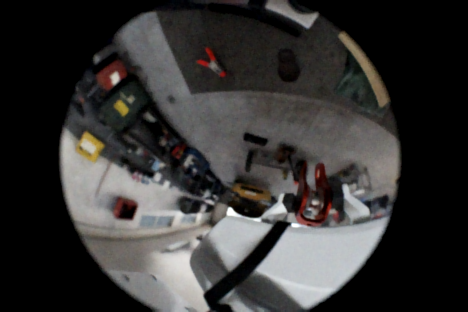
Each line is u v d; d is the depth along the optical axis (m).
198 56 0.231
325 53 0.114
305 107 0.928
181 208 3.468
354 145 0.940
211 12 0.102
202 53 0.221
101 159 1.075
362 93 0.123
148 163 2.190
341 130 0.905
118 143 1.392
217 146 2.447
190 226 4.556
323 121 0.956
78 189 0.559
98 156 1.009
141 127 1.833
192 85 0.339
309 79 0.198
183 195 3.783
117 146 1.381
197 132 2.152
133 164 1.796
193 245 2.969
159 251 1.791
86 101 0.535
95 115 0.804
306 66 0.171
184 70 0.283
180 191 3.578
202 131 2.058
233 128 1.686
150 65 0.879
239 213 3.146
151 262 1.246
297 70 0.186
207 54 0.222
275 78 0.239
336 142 1.095
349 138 0.915
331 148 1.232
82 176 0.677
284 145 1.629
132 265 0.824
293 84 0.232
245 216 3.024
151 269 1.045
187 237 3.424
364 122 0.607
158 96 1.426
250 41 0.167
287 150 1.575
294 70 0.189
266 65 0.214
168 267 1.377
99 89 0.536
